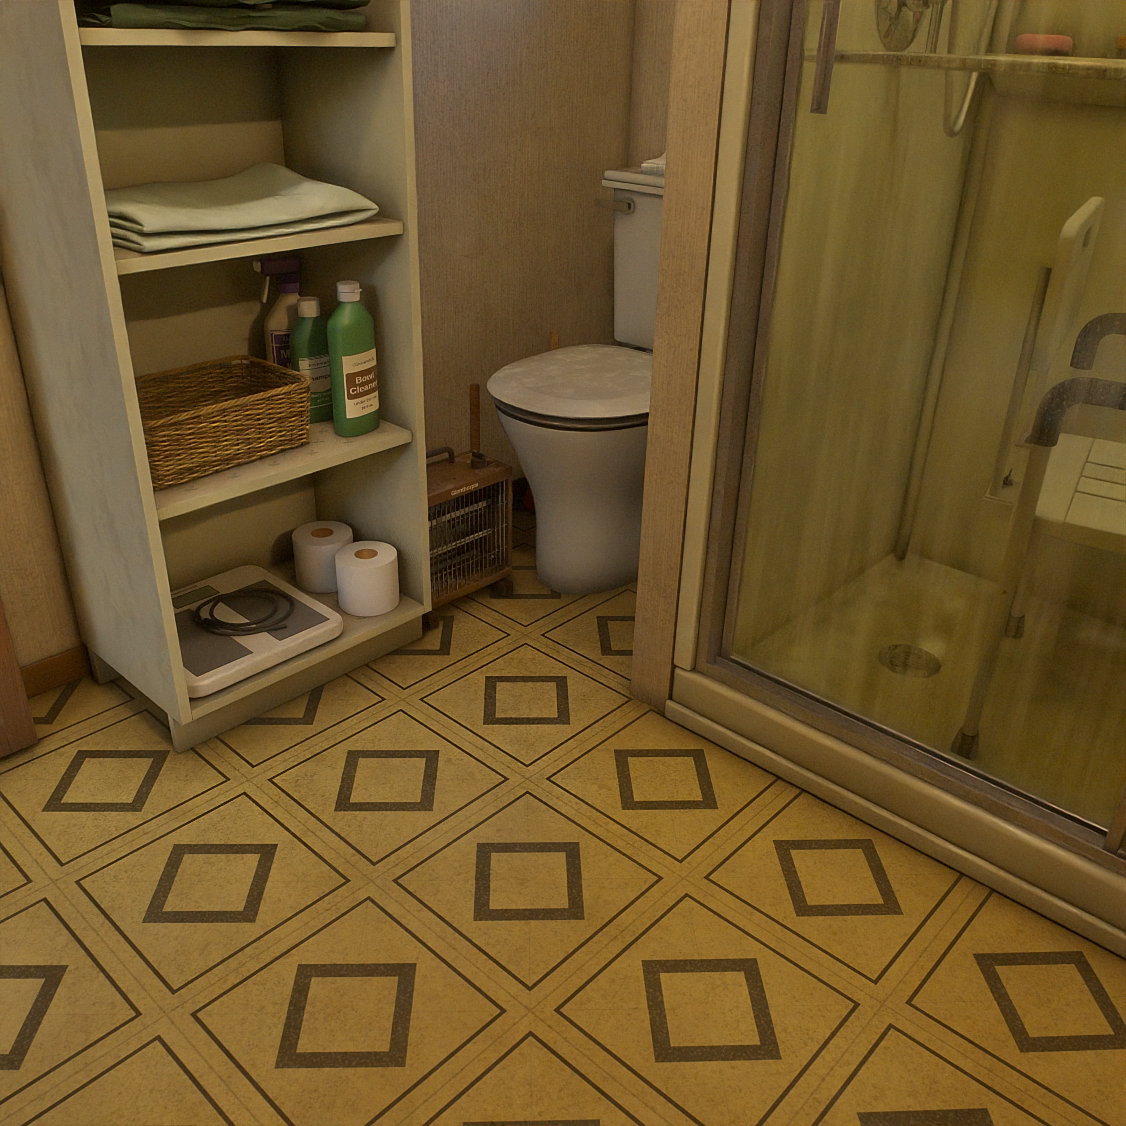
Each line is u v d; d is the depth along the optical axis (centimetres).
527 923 132.7
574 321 244.8
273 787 154.9
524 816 150.9
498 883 138.9
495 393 191.3
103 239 123.7
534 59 209.0
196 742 163.1
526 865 142.0
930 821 144.7
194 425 147.4
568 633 197.0
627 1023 119.6
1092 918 131.2
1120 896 128.4
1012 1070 115.1
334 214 153.5
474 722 170.9
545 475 196.2
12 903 132.8
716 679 166.1
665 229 142.8
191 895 135.2
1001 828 137.3
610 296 251.5
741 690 163.2
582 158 228.6
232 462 155.6
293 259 169.5
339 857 142.3
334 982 123.6
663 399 152.9
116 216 135.3
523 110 211.4
